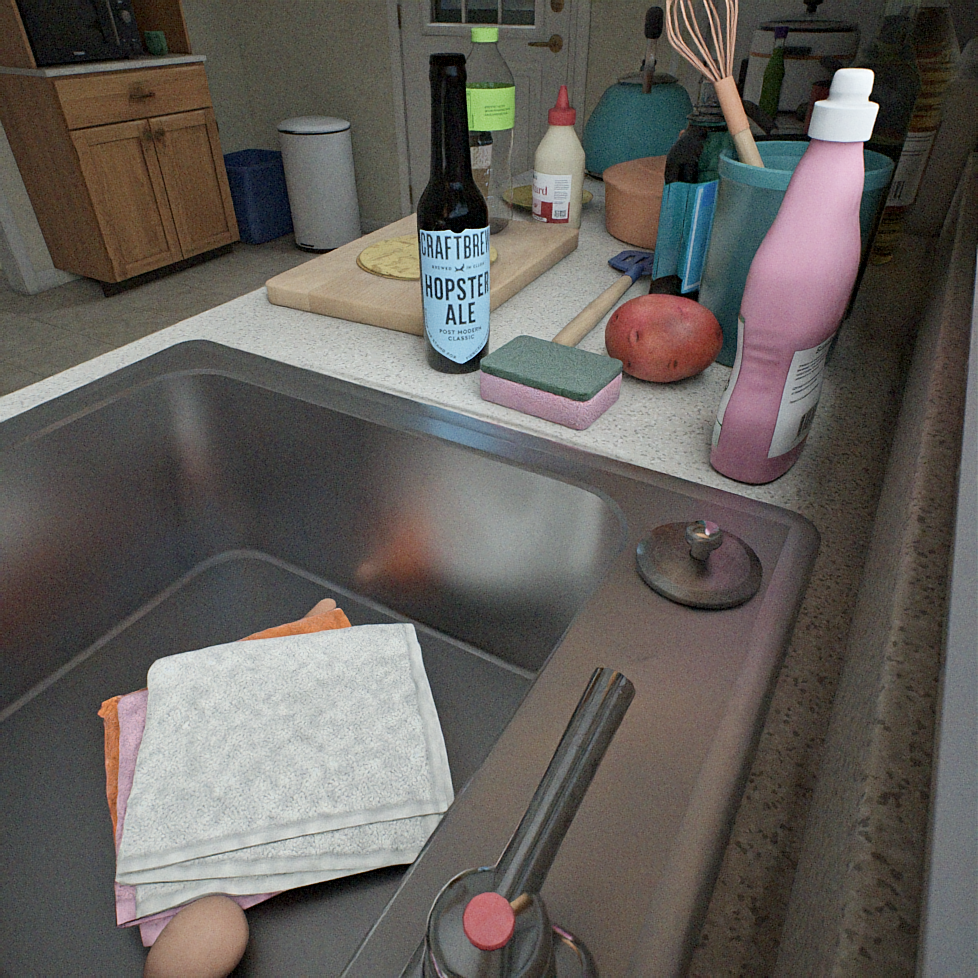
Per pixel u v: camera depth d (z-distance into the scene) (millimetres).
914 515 274
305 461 592
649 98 1089
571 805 209
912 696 204
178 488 630
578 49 2978
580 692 325
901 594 239
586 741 220
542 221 904
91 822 470
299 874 423
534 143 3284
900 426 470
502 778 290
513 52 3129
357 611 625
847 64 1619
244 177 3649
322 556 642
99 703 547
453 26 3193
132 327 2962
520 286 744
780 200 514
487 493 504
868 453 491
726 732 306
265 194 3794
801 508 441
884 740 193
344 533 610
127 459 580
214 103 3807
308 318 692
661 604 370
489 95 745
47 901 430
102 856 452
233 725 474
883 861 166
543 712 316
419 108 3489
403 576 596
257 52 3796
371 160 3778
